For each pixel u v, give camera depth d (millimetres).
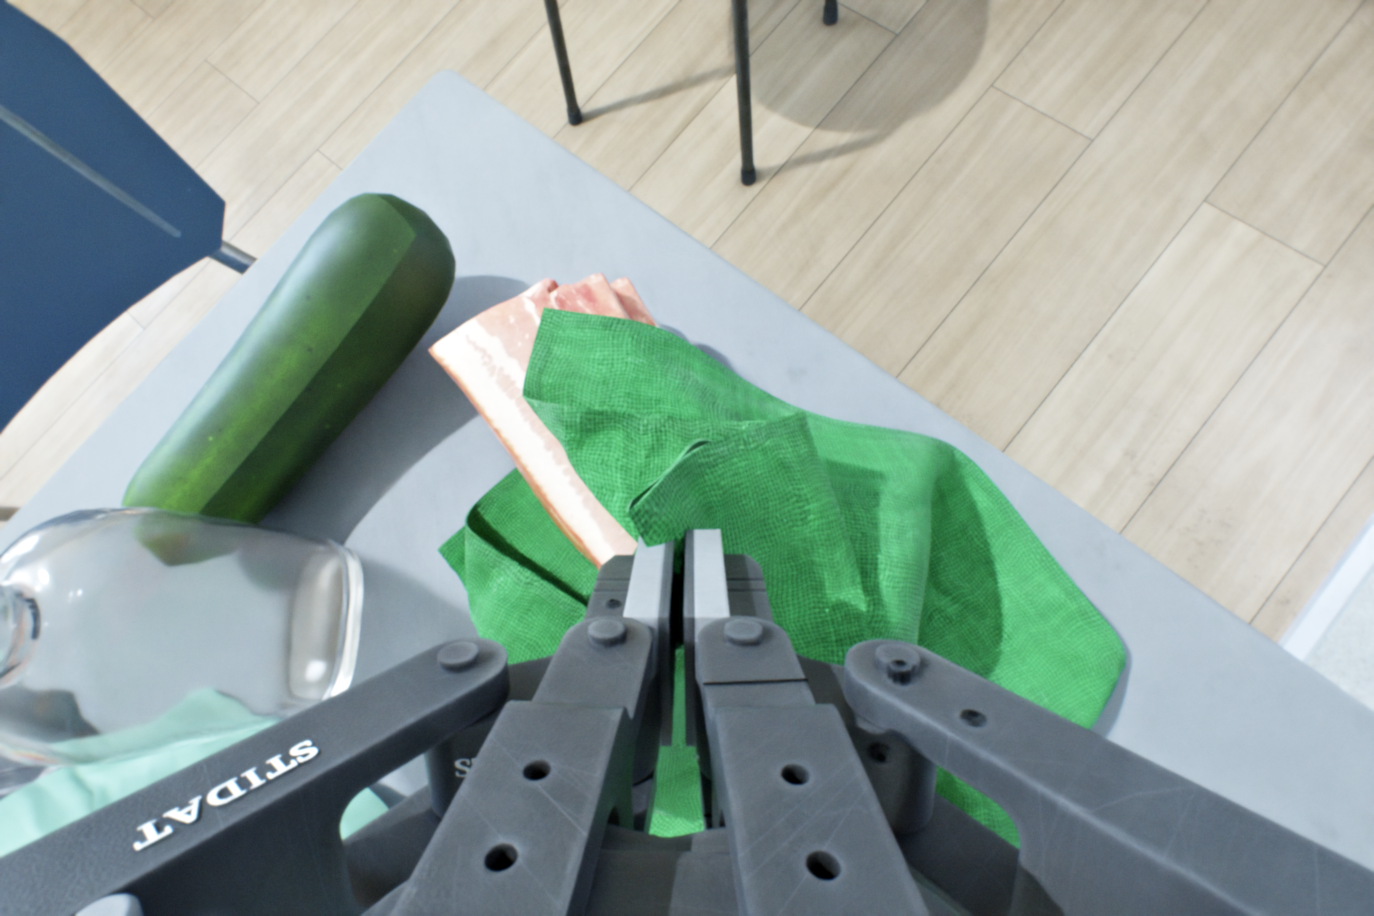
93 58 1357
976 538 213
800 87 1110
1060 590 205
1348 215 940
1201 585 861
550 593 211
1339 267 926
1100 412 927
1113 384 933
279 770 65
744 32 830
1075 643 198
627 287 208
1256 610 846
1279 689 193
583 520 174
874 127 1075
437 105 283
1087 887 59
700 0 1179
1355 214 939
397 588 237
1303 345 909
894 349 988
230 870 60
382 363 228
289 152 1231
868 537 168
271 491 229
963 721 70
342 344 215
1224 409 905
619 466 167
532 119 1172
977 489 216
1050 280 978
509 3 1238
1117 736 196
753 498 143
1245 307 931
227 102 1280
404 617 235
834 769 57
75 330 493
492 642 87
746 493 142
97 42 1366
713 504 136
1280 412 894
